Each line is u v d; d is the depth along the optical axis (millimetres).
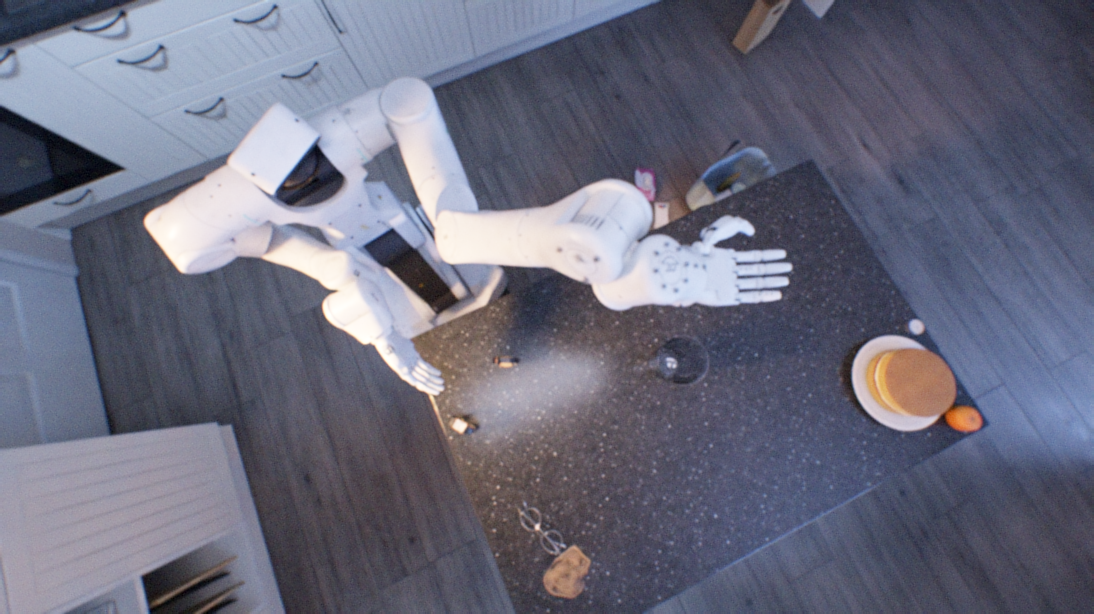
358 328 767
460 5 1777
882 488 1787
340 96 1936
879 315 1028
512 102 2200
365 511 1762
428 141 659
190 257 656
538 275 1992
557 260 438
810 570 1718
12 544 967
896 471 949
